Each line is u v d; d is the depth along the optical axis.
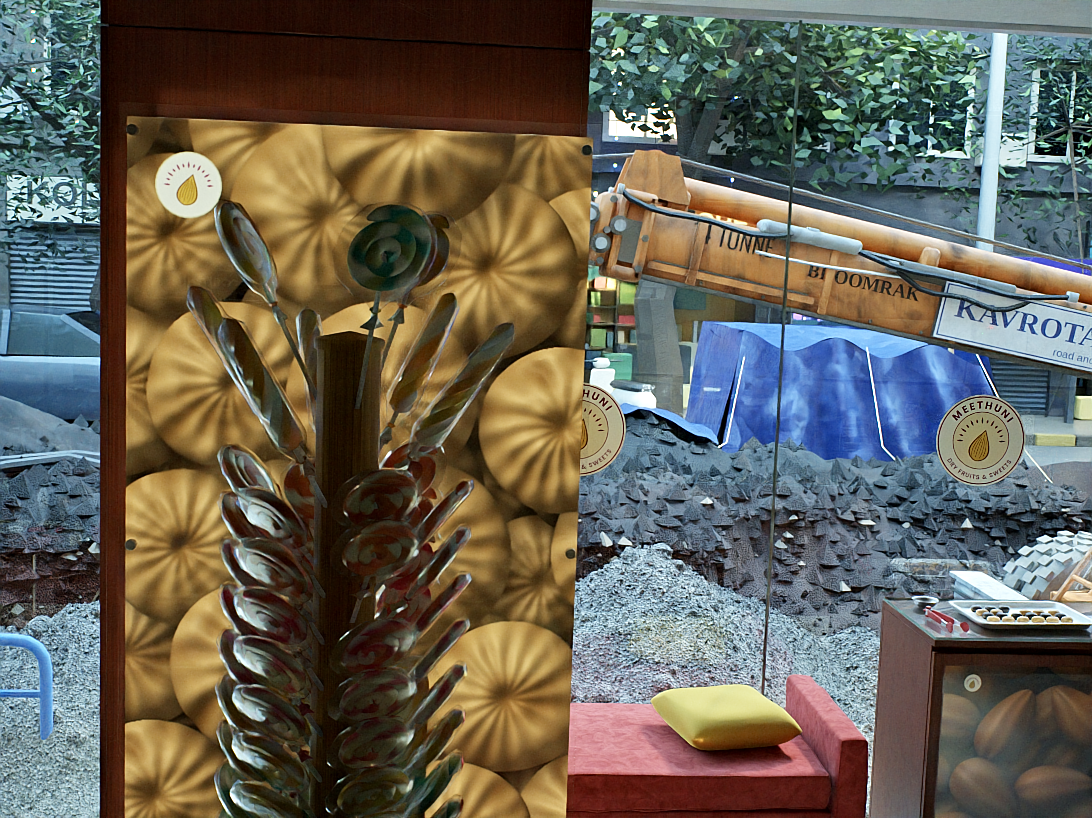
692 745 3.676
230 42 2.298
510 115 2.350
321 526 1.004
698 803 3.546
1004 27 4.042
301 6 2.301
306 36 2.319
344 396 0.989
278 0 2.297
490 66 2.338
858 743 3.572
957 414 4.186
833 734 3.634
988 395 4.188
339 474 0.995
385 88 2.328
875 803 4.193
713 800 3.548
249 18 2.296
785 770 3.591
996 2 3.750
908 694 3.931
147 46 2.287
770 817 3.584
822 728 3.717
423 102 2.336
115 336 2.337
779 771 3.585
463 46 2.331
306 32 2.306
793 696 4.035
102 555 2.377
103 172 2.304
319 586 1.003
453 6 2.322
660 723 3.910
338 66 2.317
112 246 2.319
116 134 2.299
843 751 3.573
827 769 3.659
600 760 3.596
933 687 3.754
